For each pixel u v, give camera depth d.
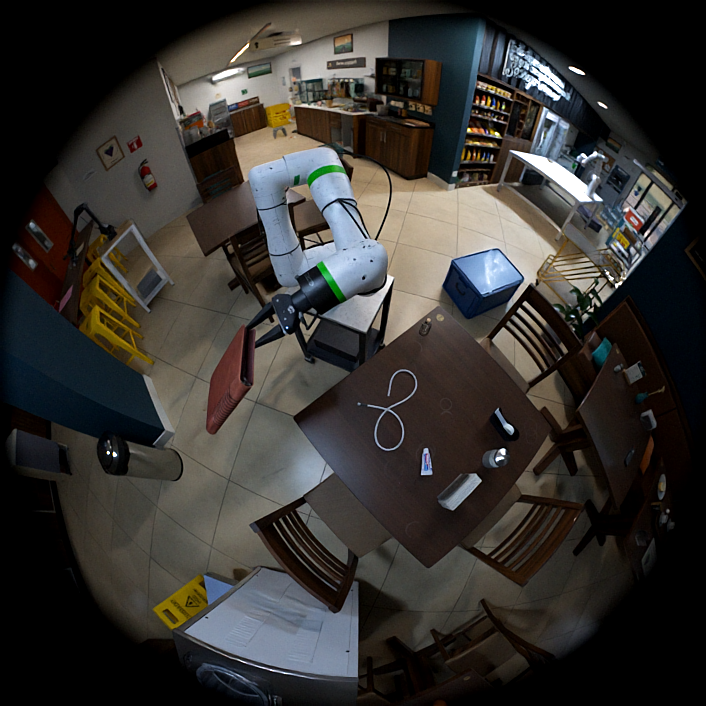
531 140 2.346
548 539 0.587
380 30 1.126
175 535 1.208
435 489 0.792
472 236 2.418
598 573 0.816
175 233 2.640
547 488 1.357
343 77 2.434
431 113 2.017
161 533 1.190
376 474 0.822
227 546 1.235
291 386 1.740
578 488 1.305
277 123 4.779
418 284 2.102
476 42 0.707
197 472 1.457
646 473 0.841
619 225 2.254
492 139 2.366
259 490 1.437
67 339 0.712
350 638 0.493
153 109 1.108
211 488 1.416
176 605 0.649
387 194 2.737
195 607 0.743
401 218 2.507
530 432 0.858
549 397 1.664
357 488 0.802
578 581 0.854
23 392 0.317
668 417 0.734
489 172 2.897
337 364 1.584
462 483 0.737
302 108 3.285
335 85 2.630
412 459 0.842
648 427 0.731
